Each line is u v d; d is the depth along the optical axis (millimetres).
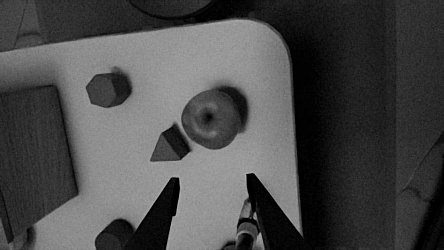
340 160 893
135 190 468
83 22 960
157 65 420
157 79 424
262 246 446
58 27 980
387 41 807
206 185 443
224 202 443
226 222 449
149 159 453
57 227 512
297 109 887
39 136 420
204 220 456
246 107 408
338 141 883
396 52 812
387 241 917
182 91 421
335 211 928
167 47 412
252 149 418
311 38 840
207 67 407
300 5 829
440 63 797
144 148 450
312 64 854
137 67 426
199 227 460
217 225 453
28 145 402
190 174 445
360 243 933
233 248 430
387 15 794
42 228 519
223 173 434
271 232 161
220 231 454
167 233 178
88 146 468
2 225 358
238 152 423
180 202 457
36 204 408
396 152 865
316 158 906
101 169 472
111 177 472
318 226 948
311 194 931
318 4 820
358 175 892
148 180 460
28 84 466
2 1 1008
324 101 868
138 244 157
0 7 1014
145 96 433
